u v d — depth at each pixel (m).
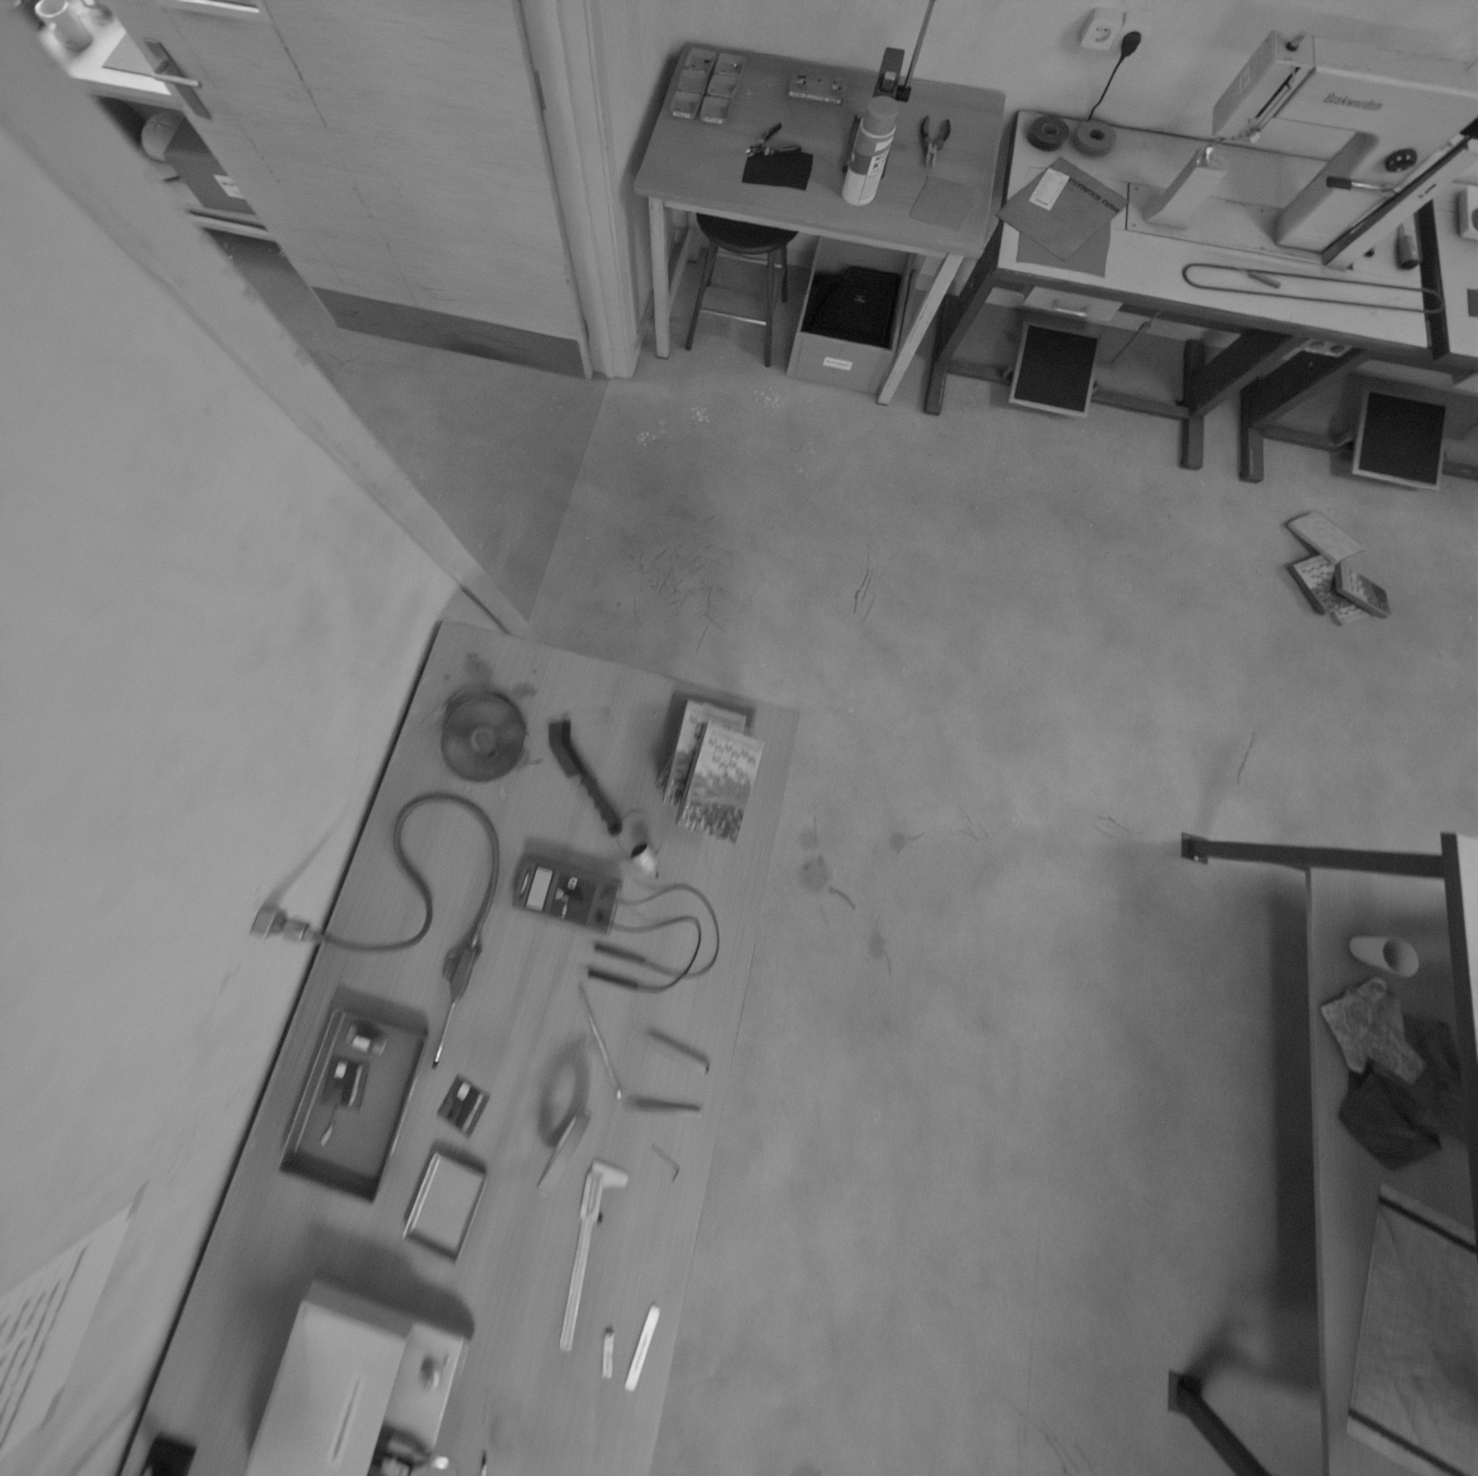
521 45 1.473
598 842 1.261
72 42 2.025
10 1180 0.713
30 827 0.640
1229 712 2.179
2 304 0.517
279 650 0.941
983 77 1.971
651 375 2.629
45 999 0.702
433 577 1.364
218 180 2.410
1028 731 2.174
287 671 0.970
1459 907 1.290
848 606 2.318
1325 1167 1.594
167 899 0.842
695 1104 1.129
